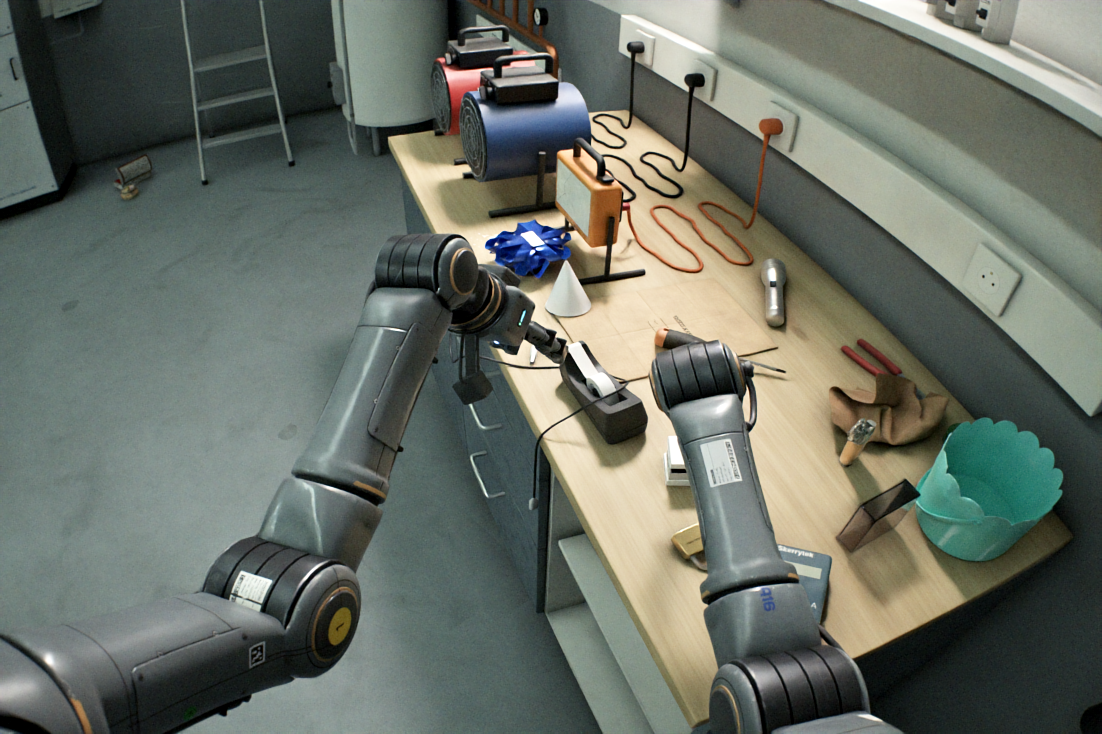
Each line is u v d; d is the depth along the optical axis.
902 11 0.711
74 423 2.130
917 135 0.966
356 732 1.450
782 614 0.439
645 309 1.191
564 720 1.498
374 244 2.920
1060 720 0.859
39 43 2.875
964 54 0.617
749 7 1.226
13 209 3.279
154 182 3.466
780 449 0.973
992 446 0.883
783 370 1.074
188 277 2.759
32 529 1.791
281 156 3.618
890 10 0.700
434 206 1.445
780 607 0.442
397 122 3.351
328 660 0.436
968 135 0.866
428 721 1.485
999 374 0.949
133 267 2.830
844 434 0.995
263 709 1.471
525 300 0.666
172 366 2.351
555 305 1.170
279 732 1.429
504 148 1.298
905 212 1.005
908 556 0.835
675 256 1.321
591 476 0.936
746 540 0.485
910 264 1.081
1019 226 0.836
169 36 3.367
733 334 1.149
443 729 1.471
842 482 0.929
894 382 1.009
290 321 2.539
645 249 1.330
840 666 0.397
